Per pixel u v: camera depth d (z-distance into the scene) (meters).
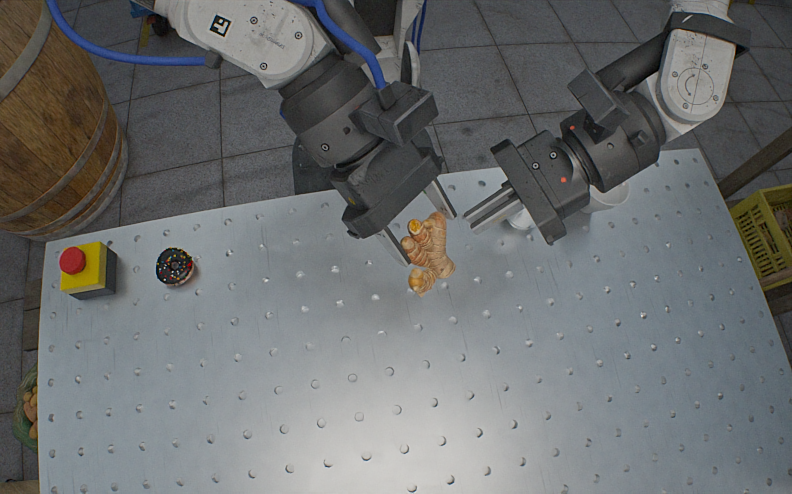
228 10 0.305
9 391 1.205
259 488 0.531
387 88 0.302
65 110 1.050
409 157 0.430
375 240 0.661
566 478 0.549
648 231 0.689
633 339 0.622
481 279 0.647
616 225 0.689
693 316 0.638
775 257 1.106
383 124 0.311
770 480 0.548
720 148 1.684
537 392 0.590
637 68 0.391
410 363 0.599
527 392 0.590
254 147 1.562
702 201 0.718
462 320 0.623
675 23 0.341
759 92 1.848
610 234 0.683
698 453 0.561
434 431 0.568
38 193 1.113
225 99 1.640
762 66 1.930
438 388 0.588
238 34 0.316
